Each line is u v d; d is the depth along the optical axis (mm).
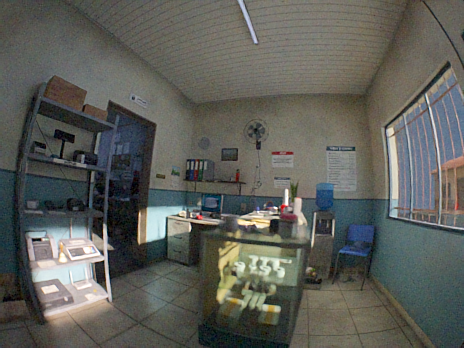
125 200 3416
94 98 1570
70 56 1182
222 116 3357
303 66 2168
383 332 774
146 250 2349
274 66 2271
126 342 824
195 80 2755
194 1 1292
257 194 2936
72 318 824
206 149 3357
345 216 2402
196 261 2771
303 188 2697
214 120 3404
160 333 1033
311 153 2722
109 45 1599
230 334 849
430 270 732
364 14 1072
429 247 835
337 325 1088
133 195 3418
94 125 1389
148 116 2402
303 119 2832
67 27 1028
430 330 403
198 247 2846
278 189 2831
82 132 1484
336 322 1136
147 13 1379
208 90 3063
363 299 1397
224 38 1824
